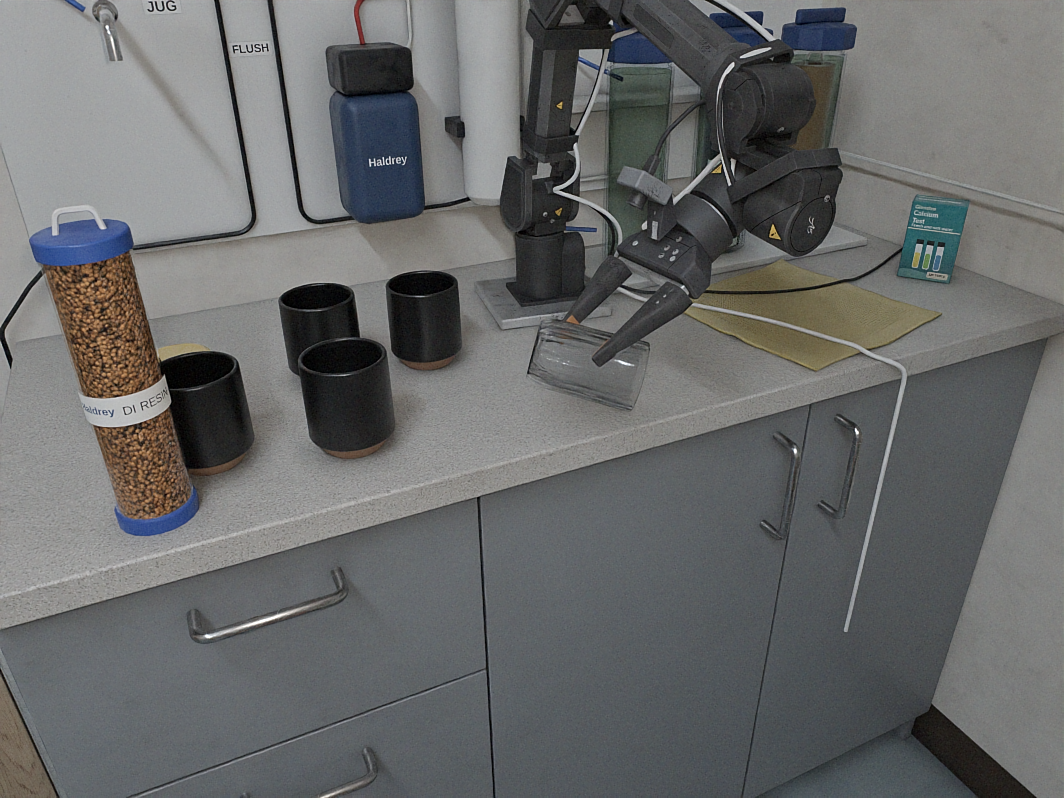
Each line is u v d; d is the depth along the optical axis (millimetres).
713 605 1051
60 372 945
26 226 967
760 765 1290
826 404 974
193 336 1029
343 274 1175
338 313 863
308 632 788
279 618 716
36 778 1321
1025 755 1315
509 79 1057
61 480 750
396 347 923
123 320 602
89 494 731
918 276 1172
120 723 741
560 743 1039
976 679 1374
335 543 757
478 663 909
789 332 1012
